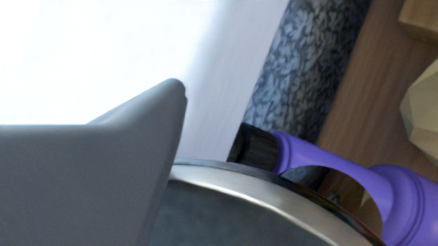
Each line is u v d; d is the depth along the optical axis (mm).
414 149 324
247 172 64
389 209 275
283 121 344
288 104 343
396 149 328
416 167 323
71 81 134
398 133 329
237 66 132
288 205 58
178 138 59
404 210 273
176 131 58
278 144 252
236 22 125
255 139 241
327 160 259
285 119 349
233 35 126
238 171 64
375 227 116
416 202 278
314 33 337
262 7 132
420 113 287
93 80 132
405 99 295
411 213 273
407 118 291
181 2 125
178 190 59
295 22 310
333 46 371
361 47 342
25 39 141
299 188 63
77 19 135
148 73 126
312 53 345
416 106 290
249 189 59
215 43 123
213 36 123
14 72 141
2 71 143
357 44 344
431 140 291
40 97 137
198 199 59
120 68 129
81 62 134
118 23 131
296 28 312
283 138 252
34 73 139
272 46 293
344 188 117
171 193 59
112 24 131
